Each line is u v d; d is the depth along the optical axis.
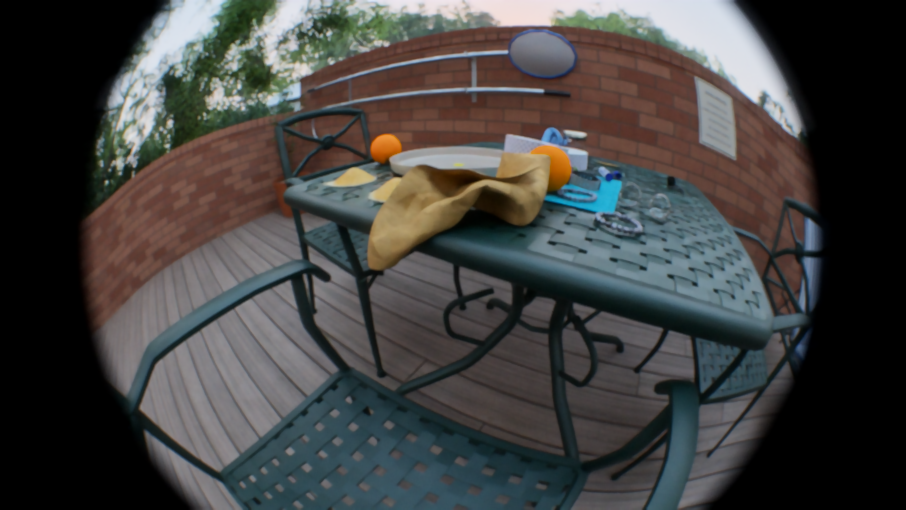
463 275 1.596
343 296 1.406
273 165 2.570
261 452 0.265
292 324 1.177
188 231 1.778
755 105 0.431
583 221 0.338
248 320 1.153
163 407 0.354
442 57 1.568
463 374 0.976
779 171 0.425
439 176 0.350
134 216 0.976
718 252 0.250
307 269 0.399
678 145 1.079
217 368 0.839
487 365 1.011
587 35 1.101
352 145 2.371
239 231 2.240
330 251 0.934
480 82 1.584
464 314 1.292
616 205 0.408
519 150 0.548
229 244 1.974
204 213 1.935
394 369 0.991
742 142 0.712
